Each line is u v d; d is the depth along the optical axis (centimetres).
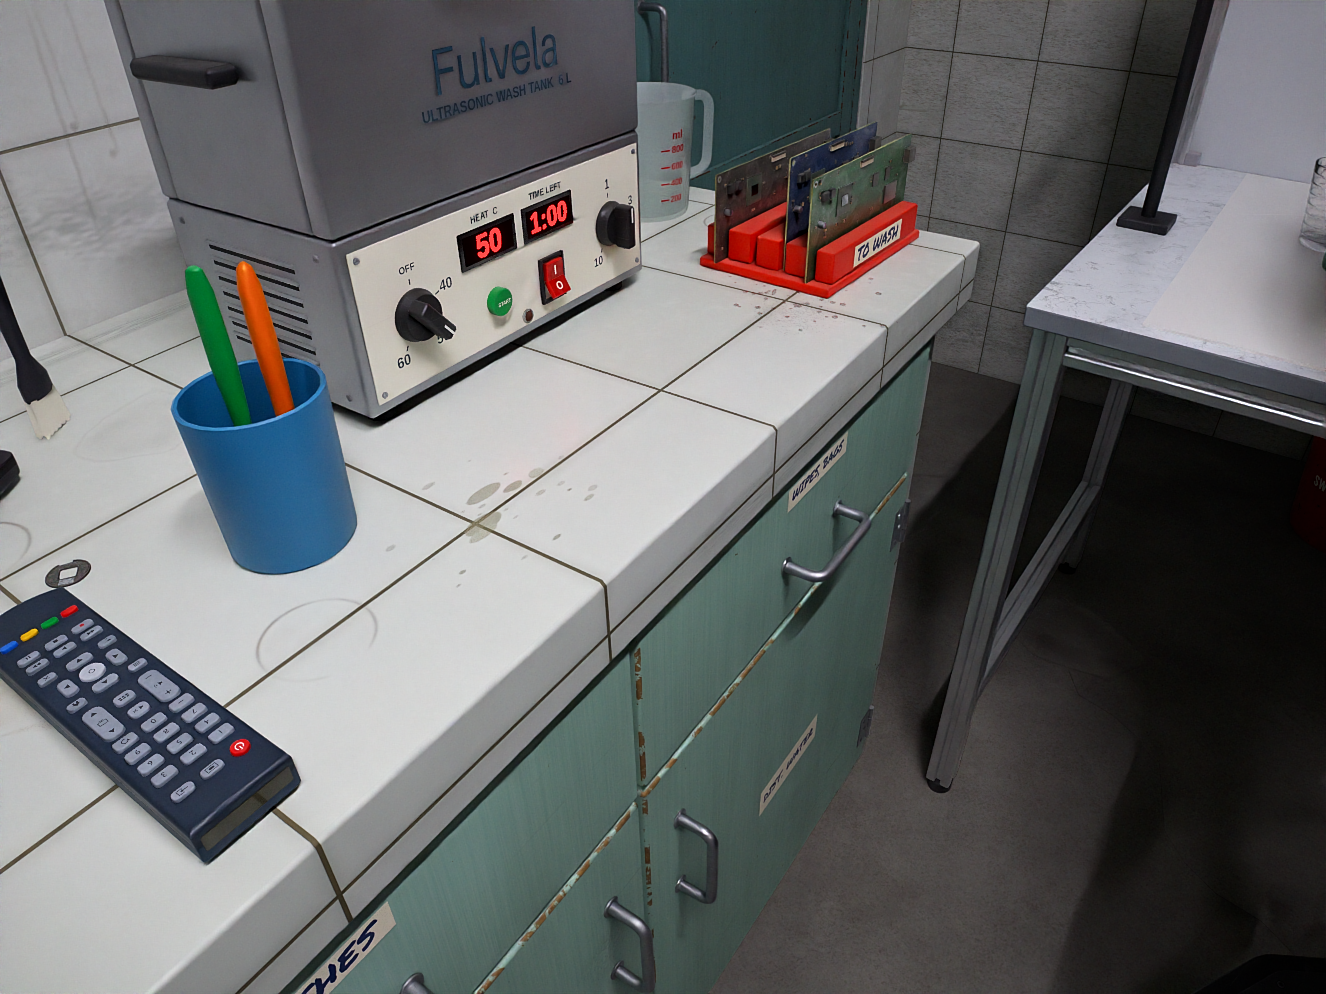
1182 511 194.2
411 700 43.8
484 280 67.7
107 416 67.1
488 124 63.1
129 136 78.6
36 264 75.6
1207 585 174.4
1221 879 123.8
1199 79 128.0
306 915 38.2
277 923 36.8
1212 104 129.7
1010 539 107.7
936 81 215.0
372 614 48.9
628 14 71.5
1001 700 151.9
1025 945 117.2
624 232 76.8
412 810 42.3
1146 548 184.1
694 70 149.8
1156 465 208.9
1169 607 169.6
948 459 212.3
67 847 37.2
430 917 48.1
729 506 61.6
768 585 75.4
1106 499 198.3
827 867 127.3
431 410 66.8
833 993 112.8
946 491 201.7
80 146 75.5
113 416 67.1
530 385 69.7
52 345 77.6
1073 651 160.8
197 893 35.5
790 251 83.1
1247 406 84.3
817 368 71.2
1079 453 213.6
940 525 191.7
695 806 78.0
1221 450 213.8
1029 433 100.5
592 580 50.9
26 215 73.7
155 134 61.2
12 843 37.3
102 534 55.1
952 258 90.1
